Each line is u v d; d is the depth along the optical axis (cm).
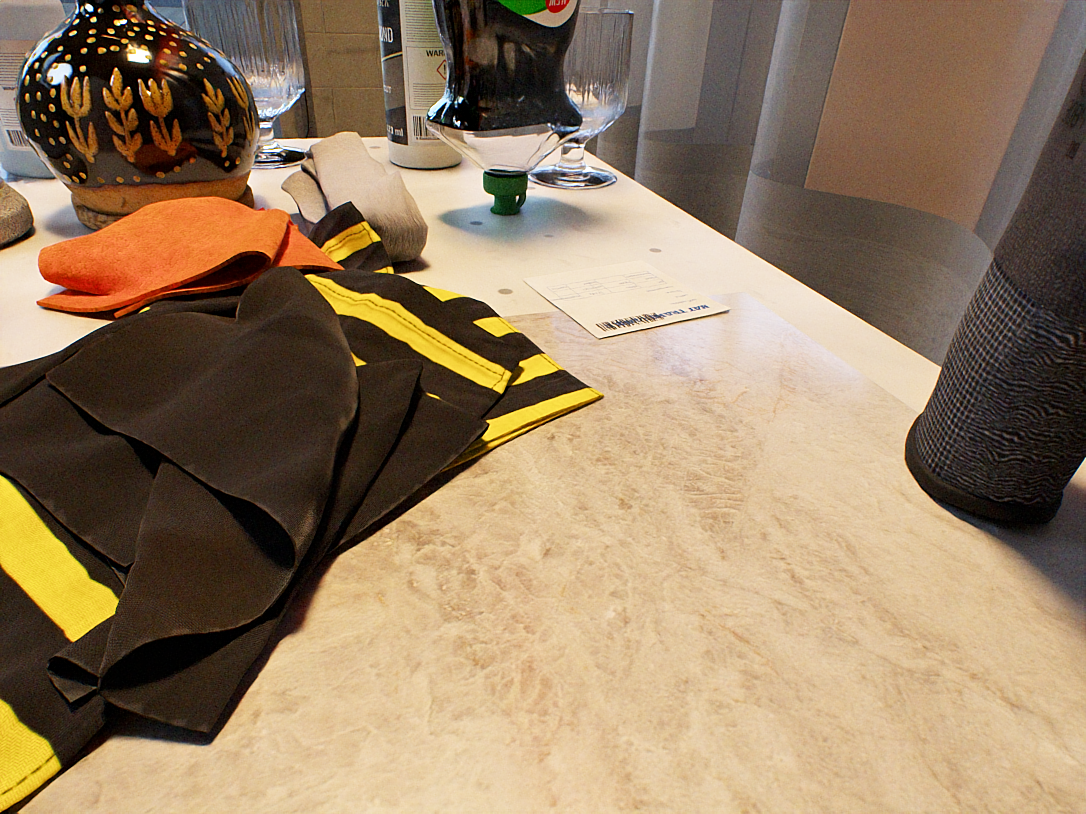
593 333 33.3
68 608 17.9
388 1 52.5
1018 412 20.4
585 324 34.1
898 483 24.4
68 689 15.6
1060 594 20.3
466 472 23.9
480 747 15.6
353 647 17.7
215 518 19.5
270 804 14.4
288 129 304.3
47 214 45.0
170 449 21.0
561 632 18.3
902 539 21.9
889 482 24.4
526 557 20.6
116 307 32.4
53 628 17.4
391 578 19.7
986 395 21.1
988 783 15.4
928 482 23.8
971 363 21.8
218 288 32.0
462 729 15.9
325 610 18.7
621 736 15.9
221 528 19.2
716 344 33.0
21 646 16.9
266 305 27.9
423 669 17.2
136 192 40.8
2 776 14.4
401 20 52.8
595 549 21.0
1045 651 18.5
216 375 23.5
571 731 16.0
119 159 39.1
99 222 42.3
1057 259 18.4
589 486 23.5
